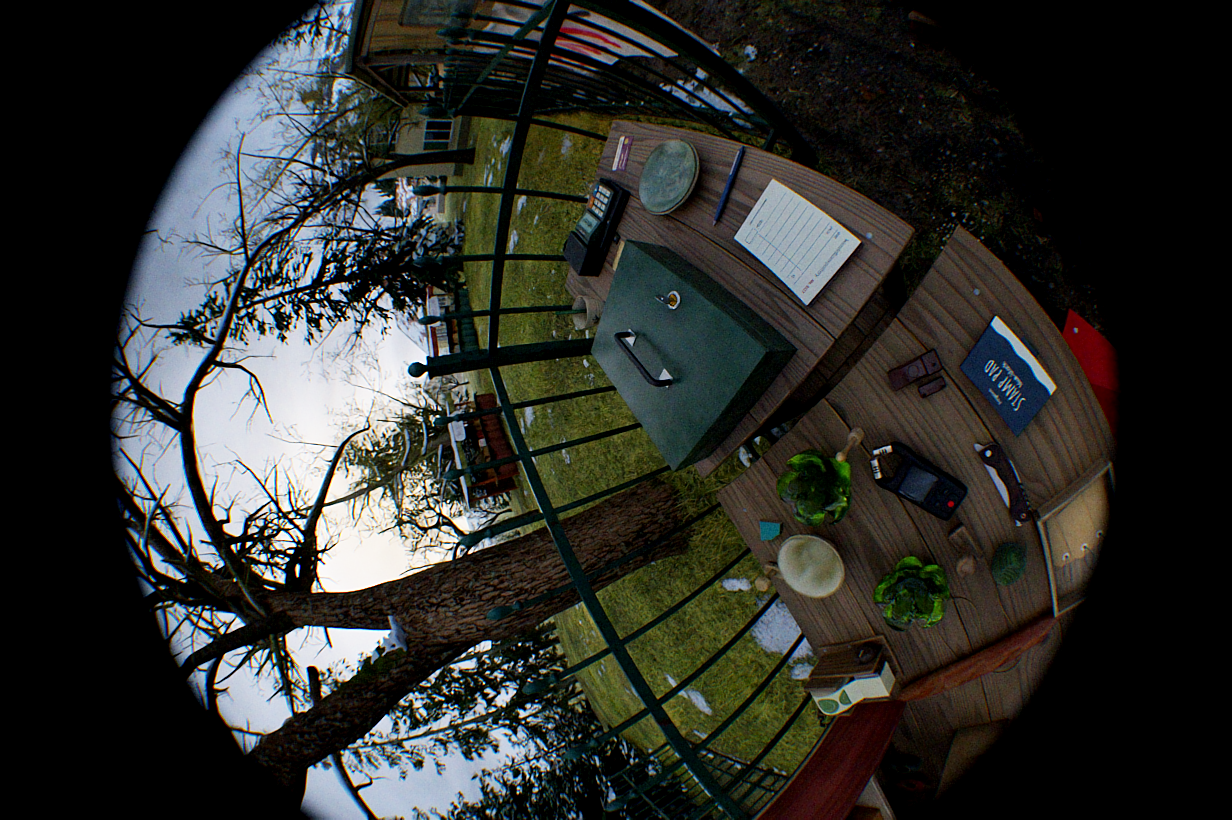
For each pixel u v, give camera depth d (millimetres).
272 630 628
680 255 450
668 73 1082
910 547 251
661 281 381
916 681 179
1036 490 94
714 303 321
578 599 1532
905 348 243
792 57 536
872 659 245
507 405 905
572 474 3533
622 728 415
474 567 1340
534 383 3996
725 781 1911
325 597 978
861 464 317
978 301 146
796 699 1168
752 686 1530
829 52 399
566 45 586
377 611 1046
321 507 2249
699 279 377
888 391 273
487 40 240
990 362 141
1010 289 105
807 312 303
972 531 171
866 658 249
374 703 680
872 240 207
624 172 502
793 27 412
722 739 1898
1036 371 89
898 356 253
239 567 708
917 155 410
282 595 822
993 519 146
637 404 488
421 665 955
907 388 250
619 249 580
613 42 517
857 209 207
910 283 638
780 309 332
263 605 694
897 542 269
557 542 683
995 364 136
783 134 654
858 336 521
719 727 444
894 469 275
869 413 300
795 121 727
